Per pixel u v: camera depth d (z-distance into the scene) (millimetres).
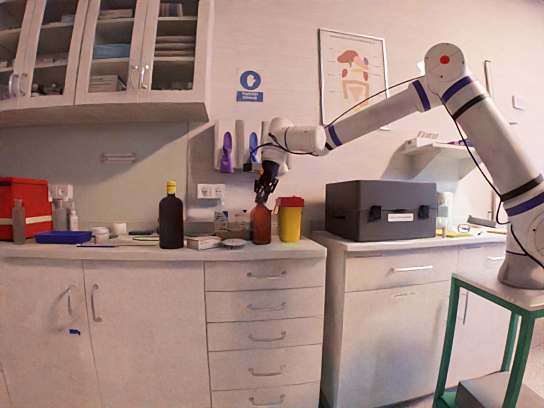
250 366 985
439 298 1161
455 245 1167
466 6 1722
